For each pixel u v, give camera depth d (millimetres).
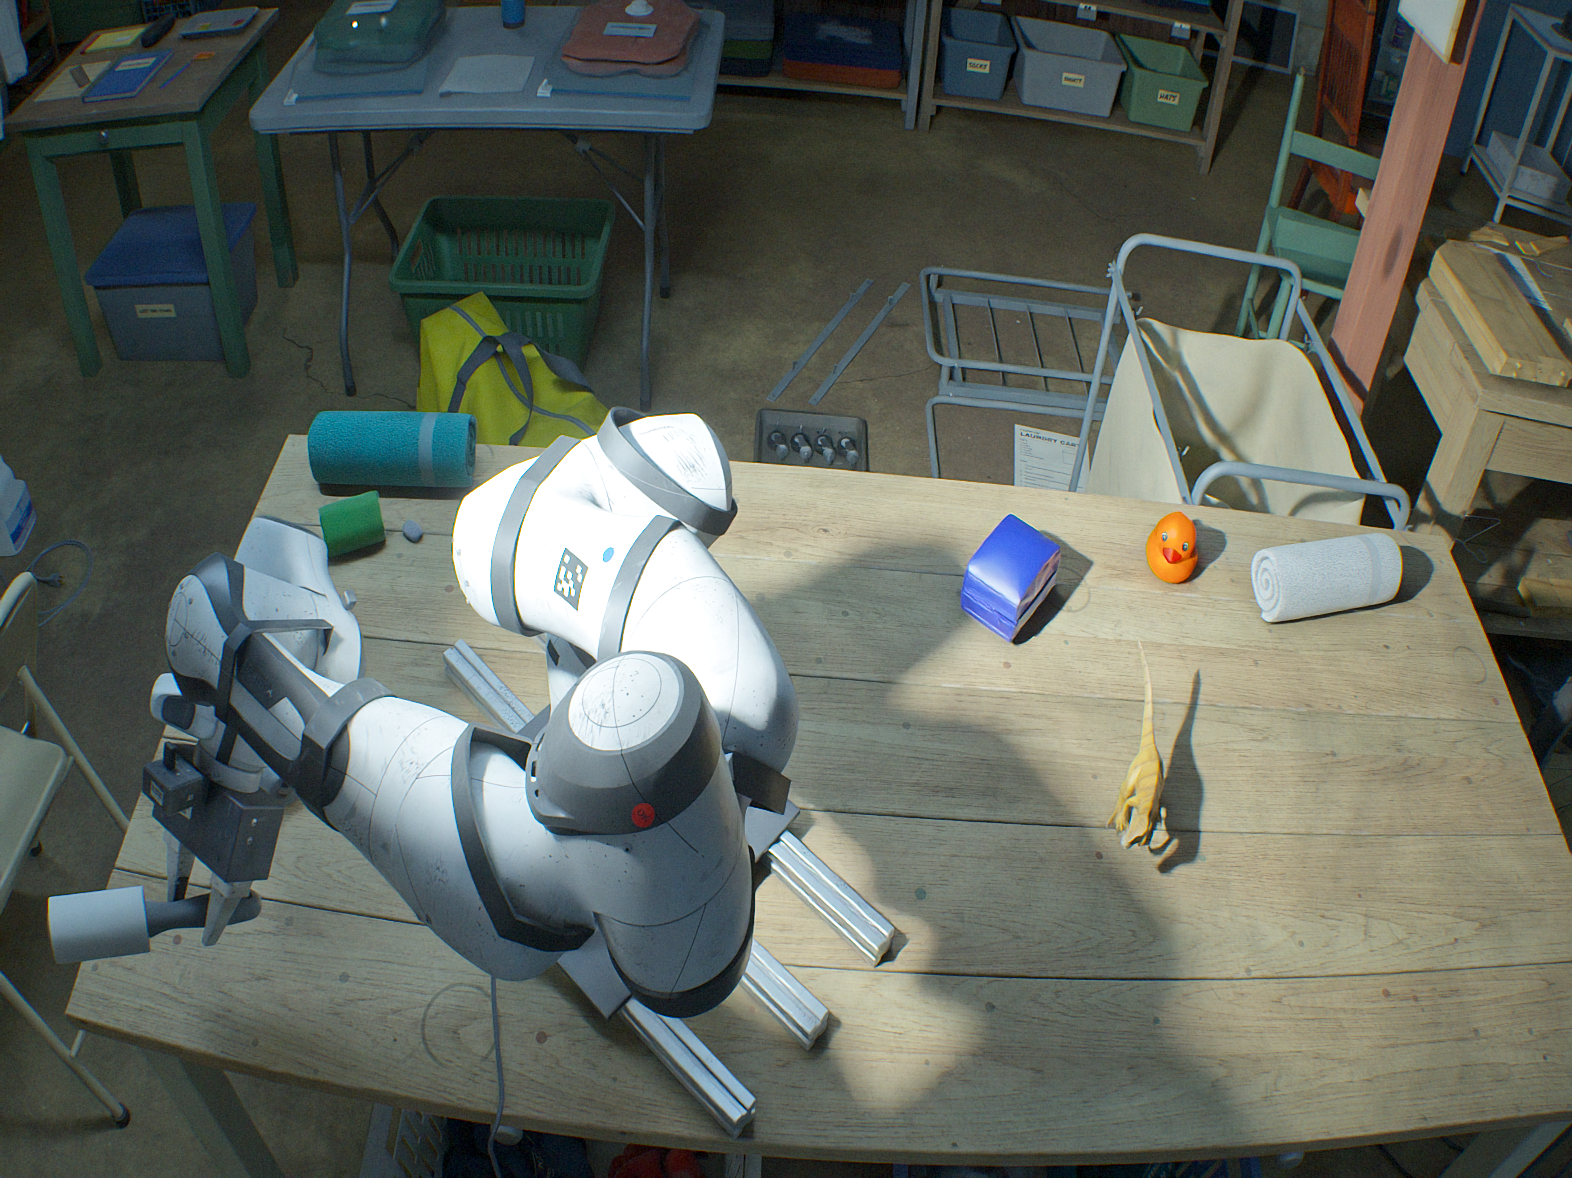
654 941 683
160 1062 1156
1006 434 3087
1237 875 1220
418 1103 1033
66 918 886
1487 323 1953
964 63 4118
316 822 1218
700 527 966
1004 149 4207
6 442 2943
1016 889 1207
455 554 922
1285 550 1444
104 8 4849
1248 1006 1116
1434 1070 1055
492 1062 1059
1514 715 1381
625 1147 1827
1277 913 1188
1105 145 4314
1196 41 4233
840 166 4025
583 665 1016
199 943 1109
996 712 1361
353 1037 1062
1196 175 4226
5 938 1960
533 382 2661
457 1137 1776
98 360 3144
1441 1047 1072
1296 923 1179
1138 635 1450
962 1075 1072
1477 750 1340
